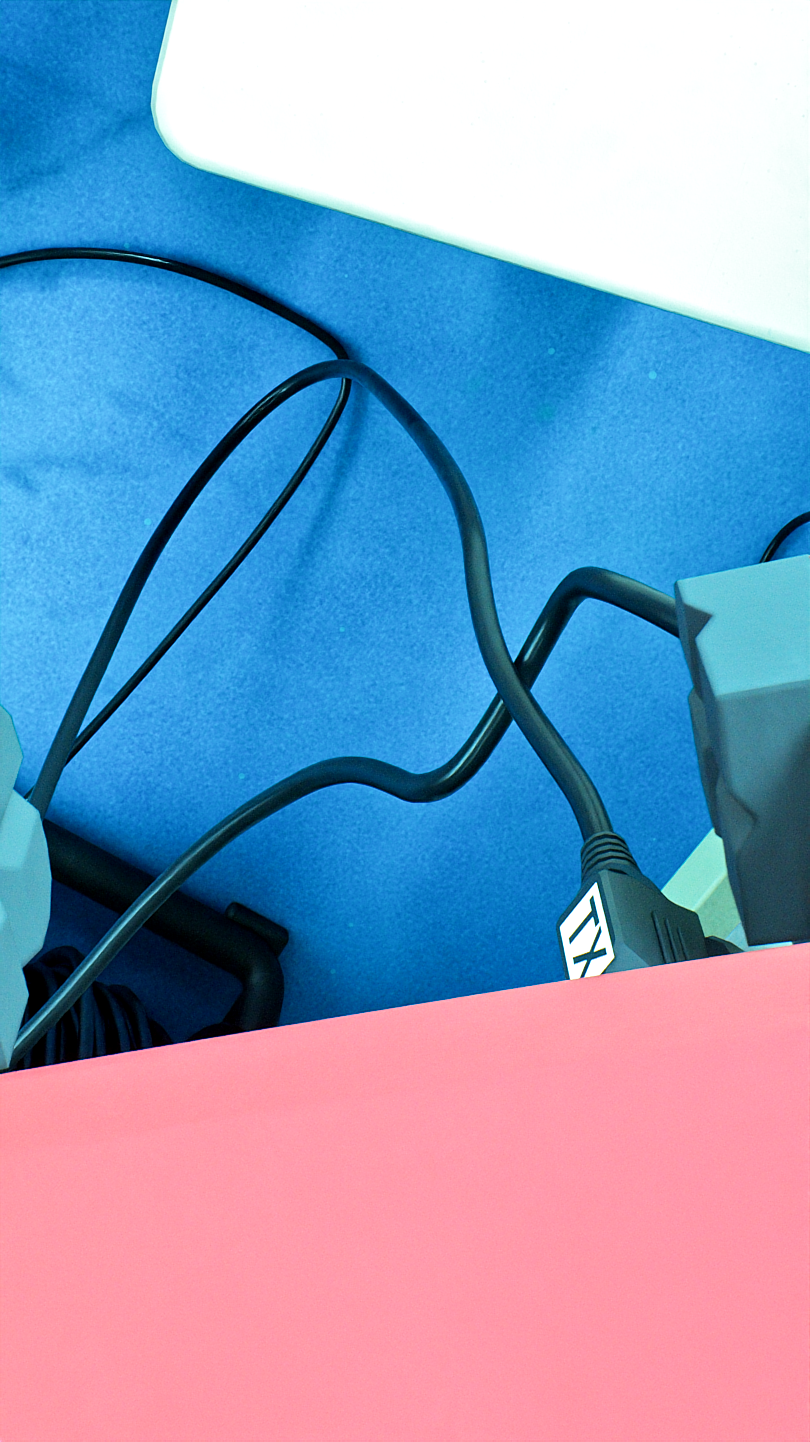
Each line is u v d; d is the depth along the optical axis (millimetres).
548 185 462
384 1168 62
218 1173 63
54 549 988
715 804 116
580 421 973
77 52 891
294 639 1014
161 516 983
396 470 979
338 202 462
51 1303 60
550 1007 68
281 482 979
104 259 920
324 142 456
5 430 962
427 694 1030
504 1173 60
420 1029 68
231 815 493
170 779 1043
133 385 955
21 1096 70
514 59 450
